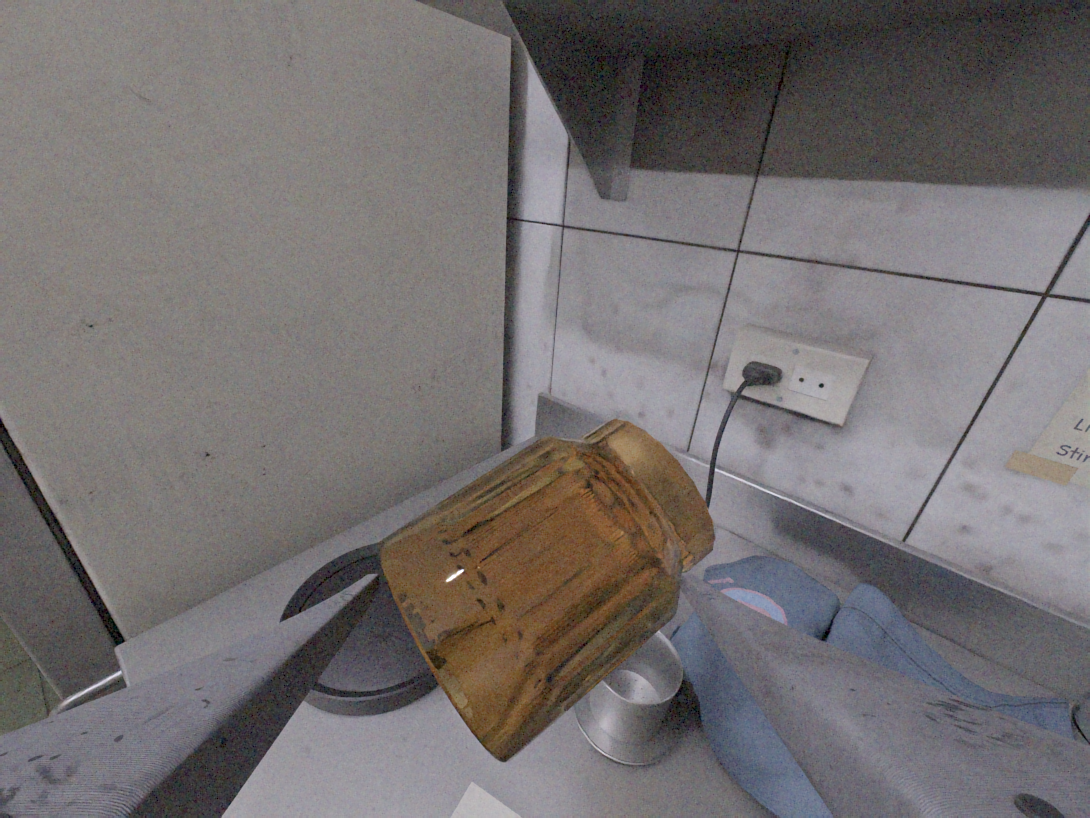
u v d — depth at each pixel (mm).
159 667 389
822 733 77
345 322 516
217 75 363
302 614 115
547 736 361
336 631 116
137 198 353
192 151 368
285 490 532
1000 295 379
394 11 443
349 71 432
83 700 384
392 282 543
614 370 658
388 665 388
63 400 361
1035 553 416
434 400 660
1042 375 377
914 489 462
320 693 357
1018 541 421
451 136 535
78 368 361
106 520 411
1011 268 369
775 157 450
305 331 486
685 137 497
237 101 378
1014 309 376
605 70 488
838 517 511
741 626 110
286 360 481
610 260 606
